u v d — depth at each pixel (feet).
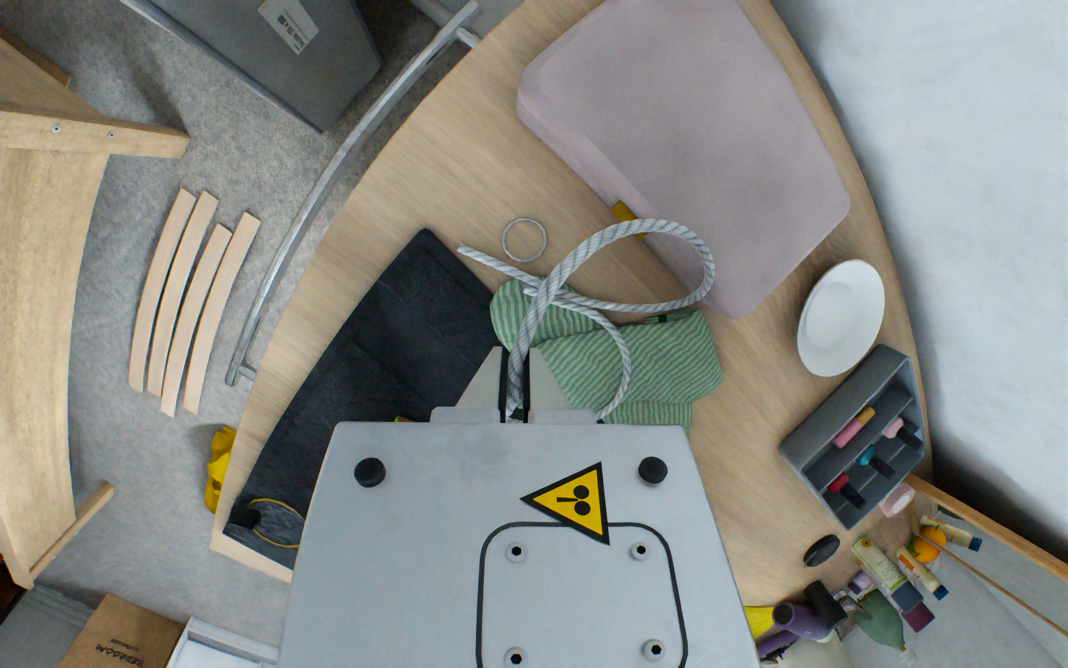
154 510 2.698
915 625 1.634
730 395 1.025
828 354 1.001
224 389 2.491
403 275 0.618
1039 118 0.315
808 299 0.828
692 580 0.203
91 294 1.538
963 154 0.504
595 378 0.836
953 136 0.491
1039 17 0.202
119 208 1.387
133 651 2.759
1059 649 1.540
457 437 0.233
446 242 0.623
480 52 0.453
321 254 0.551
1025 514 1.212
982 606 2.409
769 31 0.526
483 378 0.361
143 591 3.133
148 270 1.727
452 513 0.198
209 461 2.664
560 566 0.193
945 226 0.705
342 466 0.197
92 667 2.119
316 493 0.180
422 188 0.556
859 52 0.496
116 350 1.850
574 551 0.201
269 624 4.230
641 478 0.245
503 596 0.175
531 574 0.186
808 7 0.478
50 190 0.686
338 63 1.267
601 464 0.244
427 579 0.170
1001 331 0.770
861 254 0.893
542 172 0.605
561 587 0.185
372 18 1.513
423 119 0.490
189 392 2.319
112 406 2.026
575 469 0.238
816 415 1.149
